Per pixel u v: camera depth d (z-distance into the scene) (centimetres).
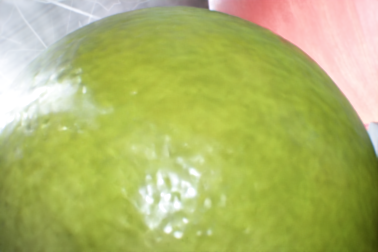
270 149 7.7
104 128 7.6
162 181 7.4
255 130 7.6
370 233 8.3
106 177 7.5
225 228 7.5
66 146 7.6
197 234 7.5
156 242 7.4
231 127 7.6
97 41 8.3
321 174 7.9
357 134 8.4
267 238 7.7
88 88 7.8
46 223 7.6
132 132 7.5
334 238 7.9
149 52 7.9
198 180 7.4
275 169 7.6
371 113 21.8
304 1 20.7
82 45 8.3
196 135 7.5
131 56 7.9
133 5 24.9
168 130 7.5
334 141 8.1
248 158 7.6
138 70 7.8
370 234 8.3
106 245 7.5
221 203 7.5
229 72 7.8
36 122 7.9
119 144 7.5
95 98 7.7
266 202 7.6
